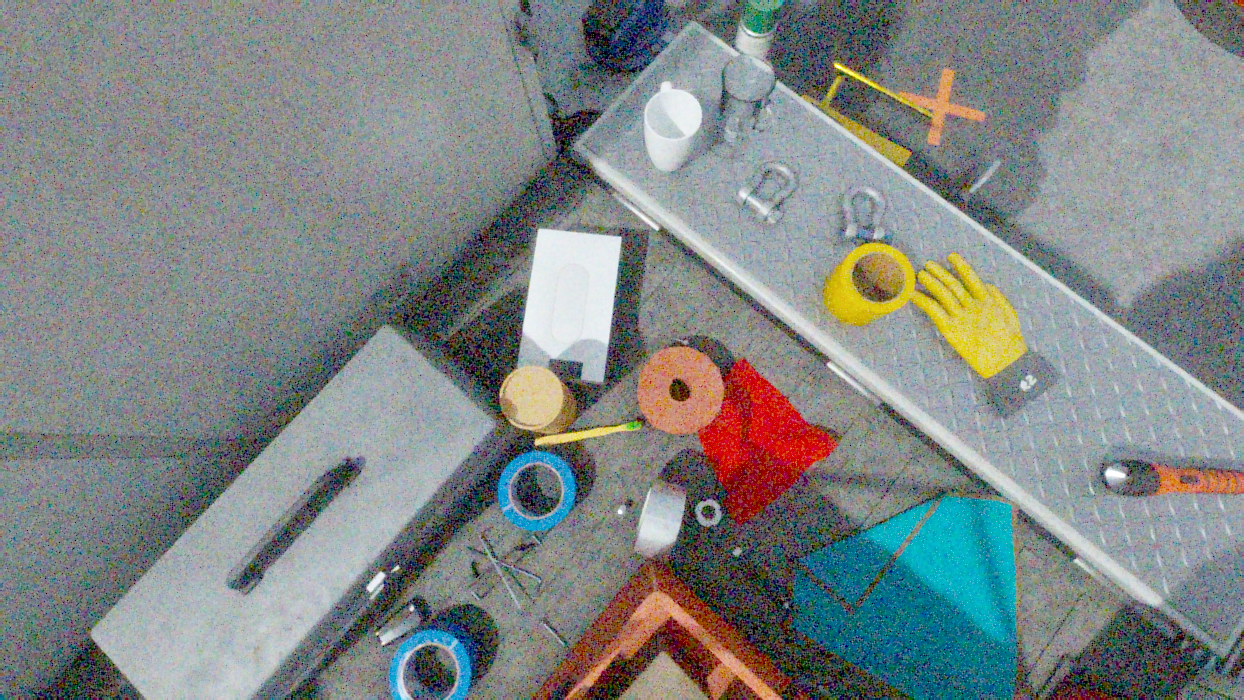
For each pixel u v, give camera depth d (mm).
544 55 1122
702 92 850
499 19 575
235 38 384
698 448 788
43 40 306
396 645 746
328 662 743
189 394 584
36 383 439
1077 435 740
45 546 566
